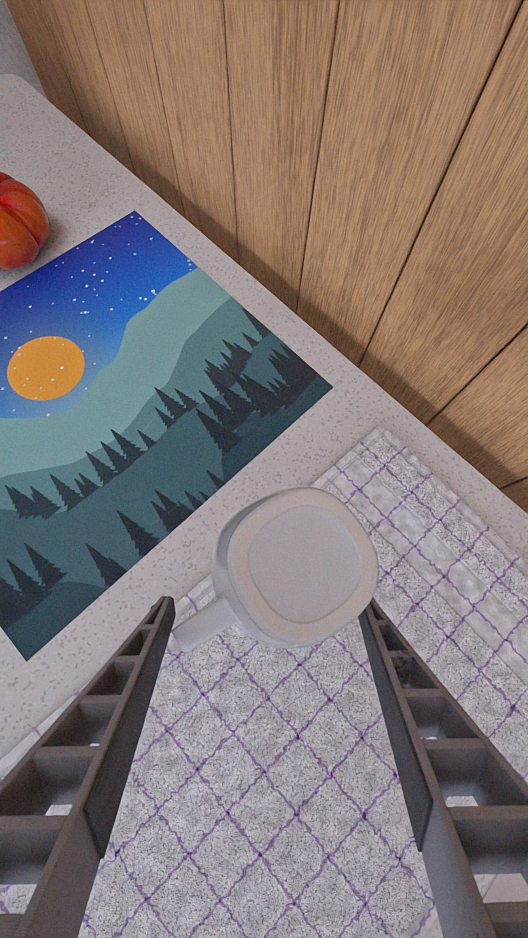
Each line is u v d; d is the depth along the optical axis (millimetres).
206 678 270
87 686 109
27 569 289
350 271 327
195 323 365
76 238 390
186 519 308
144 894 232
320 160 275
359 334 374
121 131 438
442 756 92
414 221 255
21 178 411
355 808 251
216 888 235
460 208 228
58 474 313
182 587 292
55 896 70
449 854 74
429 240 256
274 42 242
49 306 362
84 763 91
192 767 254
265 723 264
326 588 114
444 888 76
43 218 357
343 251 317
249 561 113
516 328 253
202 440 329
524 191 200
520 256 222
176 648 275
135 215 402
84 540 298
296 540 116
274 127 285
